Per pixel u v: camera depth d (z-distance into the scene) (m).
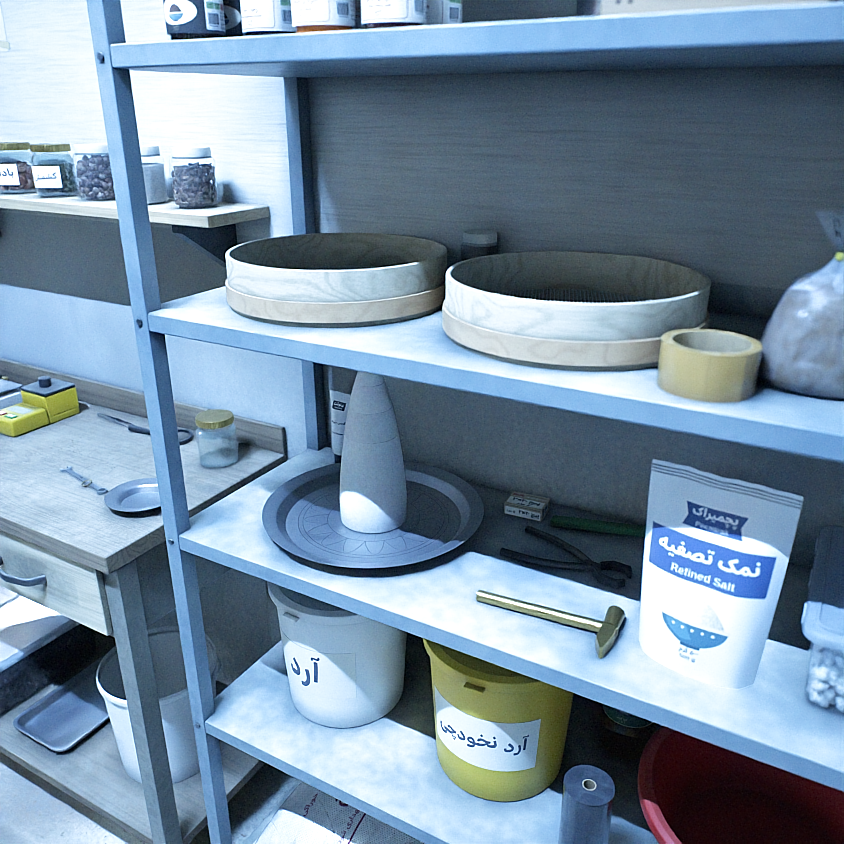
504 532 1.217
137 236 1.036
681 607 0.885
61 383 1.773
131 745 1.621
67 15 1.498
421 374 0.877
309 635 1.260
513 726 1.125
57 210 1.462
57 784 1.683
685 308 0.841
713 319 1.034
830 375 0.735
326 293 0.980
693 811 1.177
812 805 1.167
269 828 1.486
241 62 0.859
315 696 1.319
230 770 1.704
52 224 1.729
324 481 1.364
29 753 1.750
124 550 1.258
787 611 1.026
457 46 0.730
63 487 1.452
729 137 0.996
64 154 1.633
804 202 0.978
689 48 0.640
